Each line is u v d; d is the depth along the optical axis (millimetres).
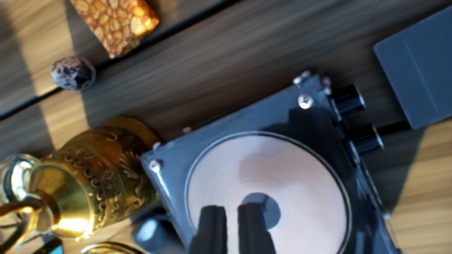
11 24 255
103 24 208
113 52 211
